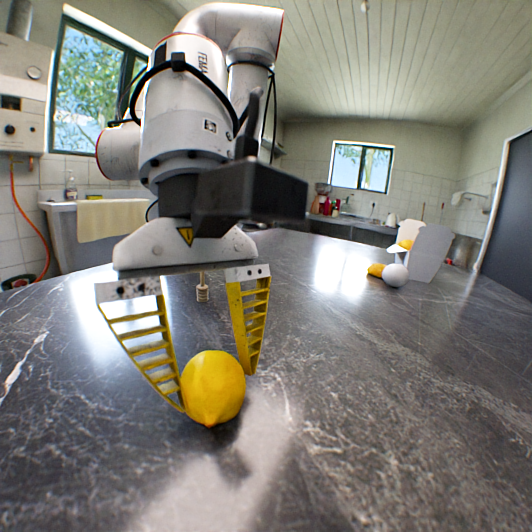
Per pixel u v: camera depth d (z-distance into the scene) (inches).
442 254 19.60
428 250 19.95
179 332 9.45
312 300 14.63
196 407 4.51
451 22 26.83
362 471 3.98
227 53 12.58
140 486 3.12
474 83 43.64
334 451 4.63
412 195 102.44
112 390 5.53
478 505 2.42
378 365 8.35
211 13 9.88
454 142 82.53
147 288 4.28
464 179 78.82
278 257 25.03
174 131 4.26
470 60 35.51
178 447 4.34
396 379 7.43
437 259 20.05
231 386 5.03
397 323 12.13
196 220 4.57
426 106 69.62
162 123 4.26
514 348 8.79
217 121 4.87
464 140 78.21
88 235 28.54
